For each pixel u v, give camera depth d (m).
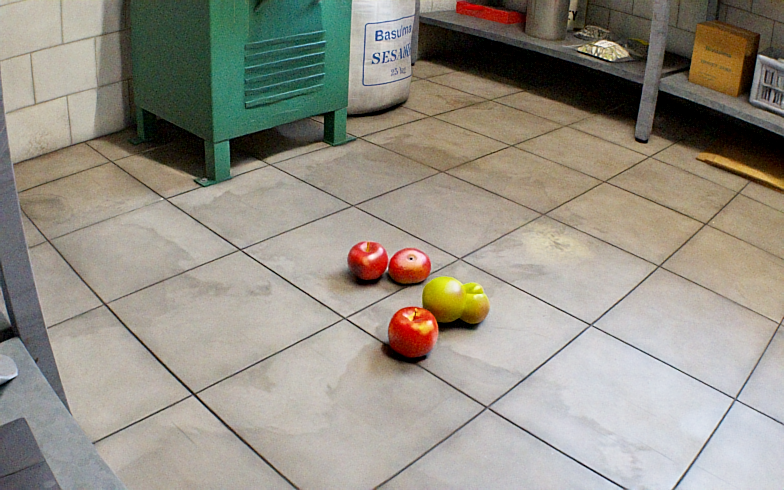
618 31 2.547
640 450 0.897
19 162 1.701
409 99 2.225
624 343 1.121
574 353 1.095
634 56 2.221
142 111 1.772
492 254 1.368
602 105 2.333
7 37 1.507
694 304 1.234
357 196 1.567
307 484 0.833
